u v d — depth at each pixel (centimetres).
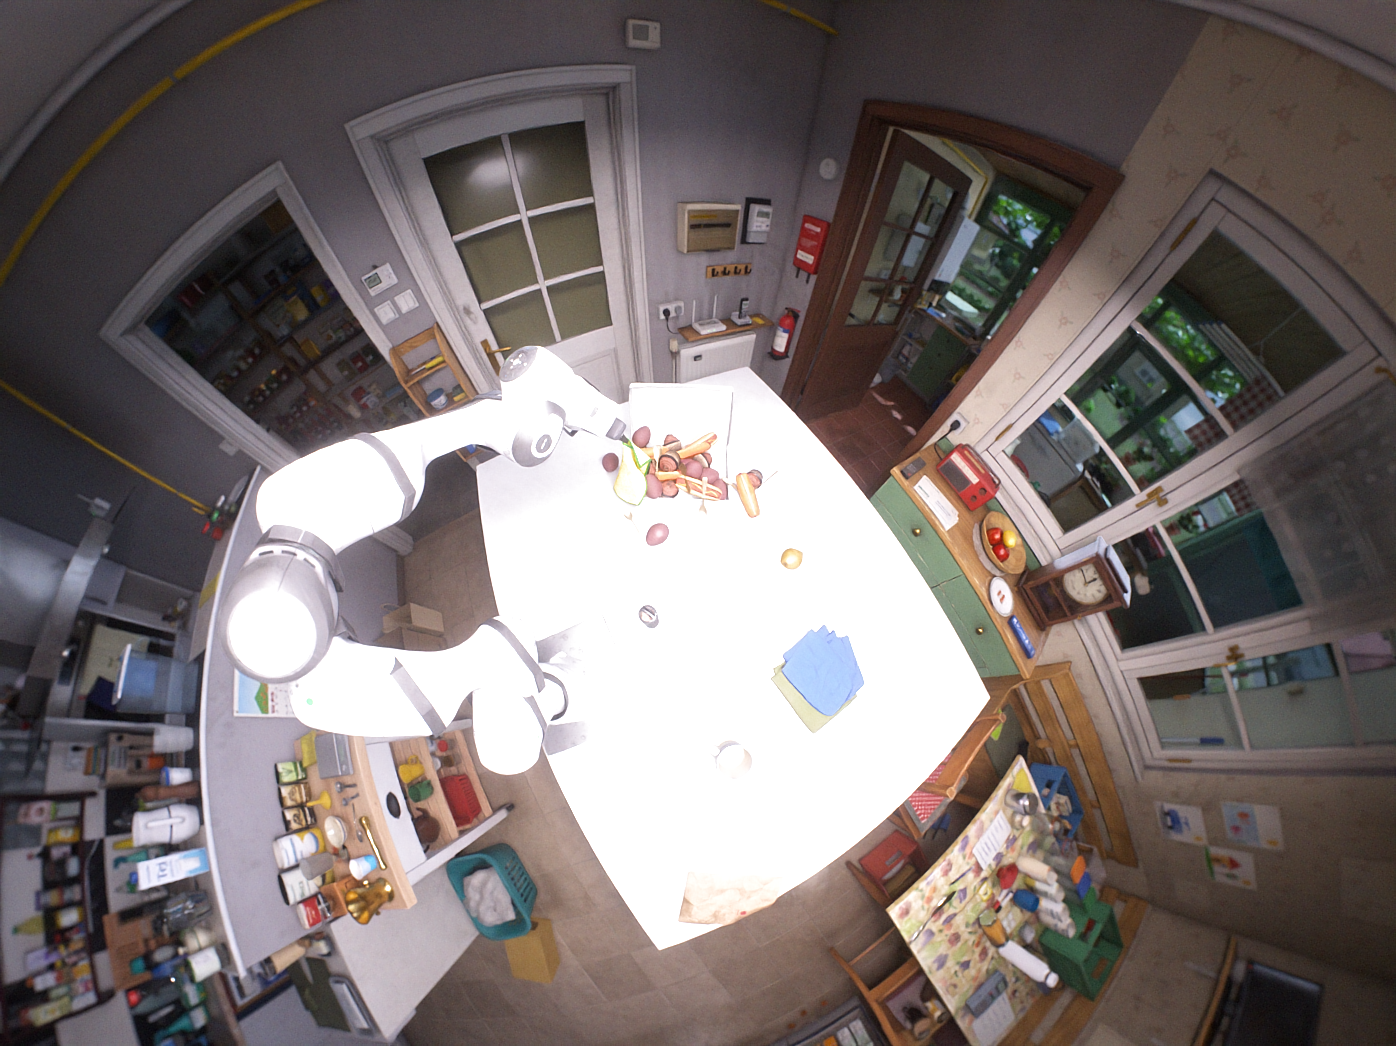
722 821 54.5
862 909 80.2
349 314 125.7
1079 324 39.5
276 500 12.6
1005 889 33.9
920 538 104.4
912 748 60.6
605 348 151.6
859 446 228.7
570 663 64.8
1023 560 78.9
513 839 99.8
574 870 95.5
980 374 80.0
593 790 57.2
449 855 56.6
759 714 67.6
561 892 87.6
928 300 219.2
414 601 157.6
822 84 50.1
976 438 94.2
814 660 70.5
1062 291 39.4
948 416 101.7
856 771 59.2
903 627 77.5
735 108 59.3
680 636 76.7
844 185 80.2
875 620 78.7
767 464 103.2
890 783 56.6
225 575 40.0
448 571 169.3
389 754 63.2
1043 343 53.3
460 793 95.9
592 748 62.3
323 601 14.7
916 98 33.5
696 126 63.7
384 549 153.1
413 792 70.3
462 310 93.5
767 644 76.1
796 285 142.8
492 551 85.4
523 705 35.7
